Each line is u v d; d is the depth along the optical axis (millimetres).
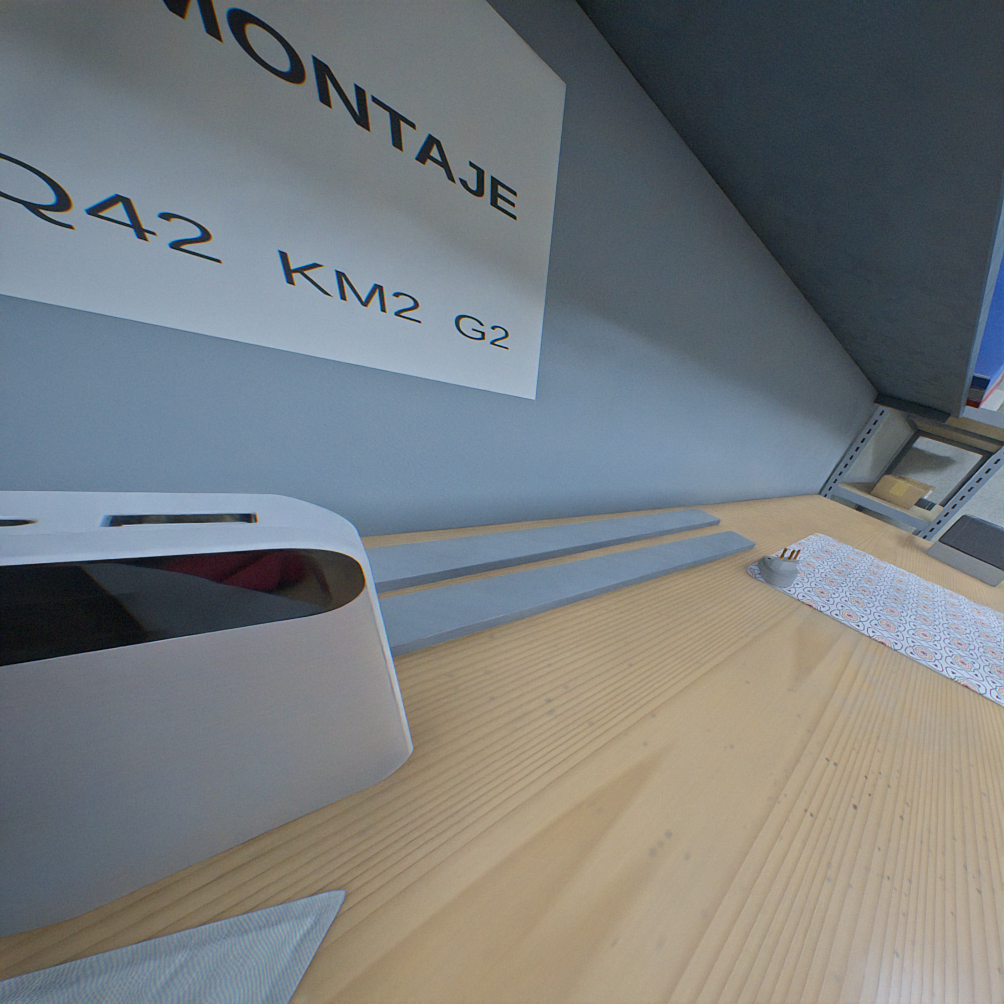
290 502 71
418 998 88
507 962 97
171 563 53
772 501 754
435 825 118
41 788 62
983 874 163
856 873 146
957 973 127
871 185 203
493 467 269
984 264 237
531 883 112
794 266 340
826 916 129
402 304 178
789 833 151
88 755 63
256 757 85
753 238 305
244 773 86
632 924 111
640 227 235
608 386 296
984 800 202
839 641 312
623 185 213
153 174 117
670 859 130
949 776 210
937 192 191
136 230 121
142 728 65
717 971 108
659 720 181
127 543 51
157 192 119
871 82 147
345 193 146
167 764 72
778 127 186
